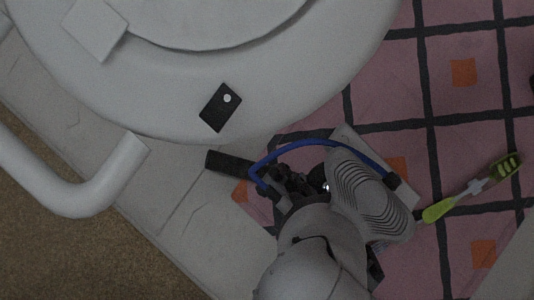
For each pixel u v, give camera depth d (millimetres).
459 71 1204
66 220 1837
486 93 1204
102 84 530
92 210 537
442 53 1206
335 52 531
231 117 531
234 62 524
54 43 532
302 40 524
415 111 1202
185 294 1832
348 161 986
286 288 818
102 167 538
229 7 519
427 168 1200
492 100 1203
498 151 1200
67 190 536
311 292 818
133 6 519
